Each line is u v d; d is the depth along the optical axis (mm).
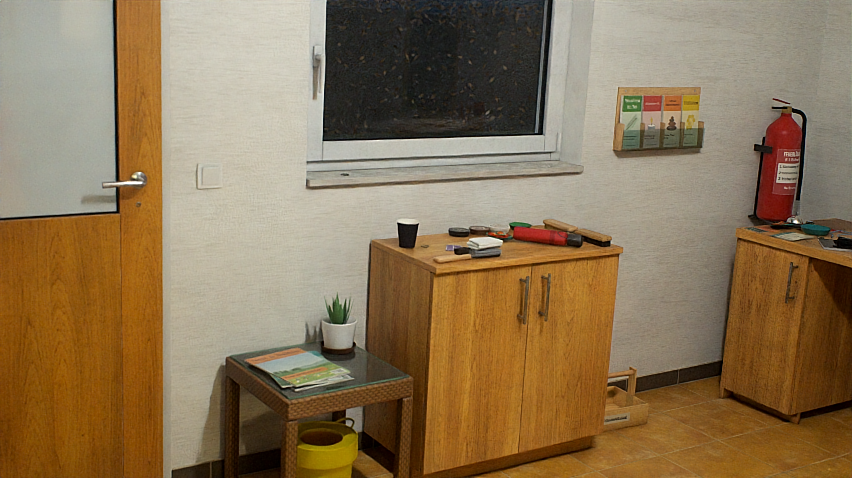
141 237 3198
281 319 3551
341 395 3169
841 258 3976
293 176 3460
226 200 3351
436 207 3796
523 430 3682
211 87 3245
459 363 3462
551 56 4058
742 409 4443
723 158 4556
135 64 3077
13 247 3002
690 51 4312
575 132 4134
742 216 4703
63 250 3080
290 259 3520
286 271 3522
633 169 4282
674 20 4227
